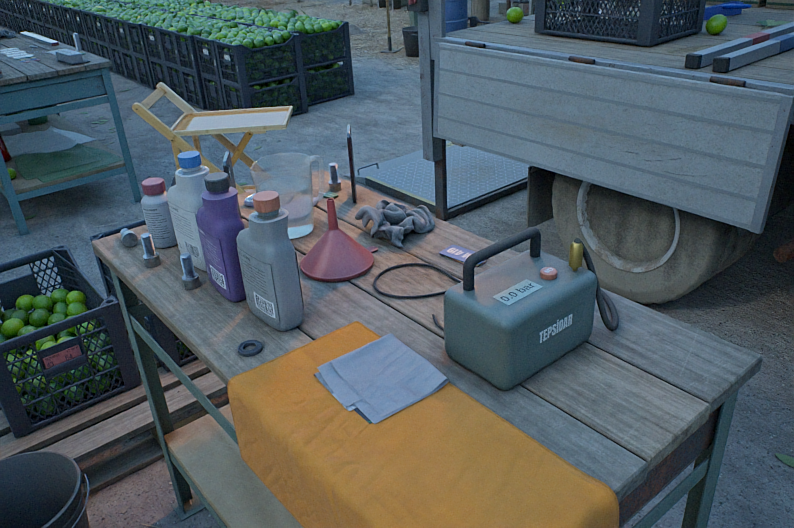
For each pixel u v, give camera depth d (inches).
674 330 40.52
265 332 42.87
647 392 35.68
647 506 67.93
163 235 53.98
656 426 33.38
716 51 83.38
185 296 47.54
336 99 221.03
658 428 33.25
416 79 239.57
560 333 37.18
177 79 228.57
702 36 99.54
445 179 127.93
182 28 215.51
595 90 89.43
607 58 90.42
